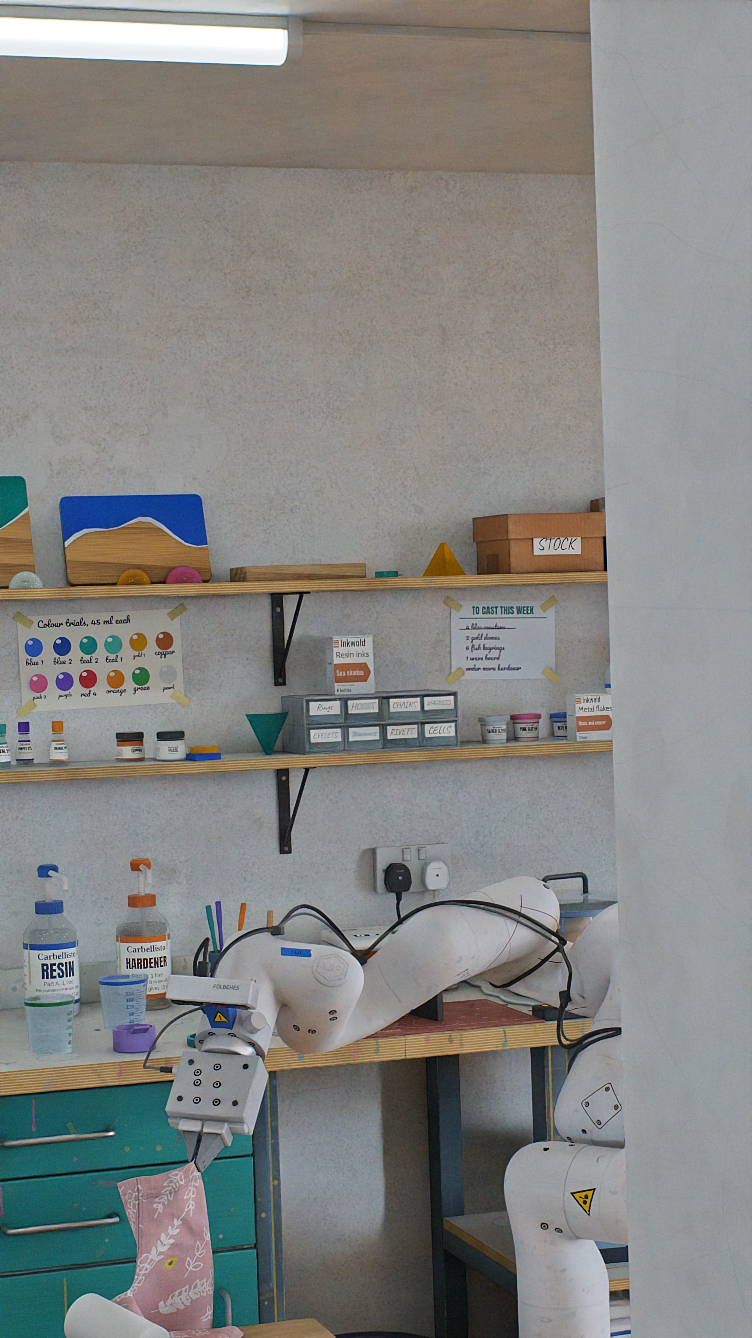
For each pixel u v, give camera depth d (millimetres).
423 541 4735
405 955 2735
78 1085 3878
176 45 3422
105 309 4541
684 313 476
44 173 4503
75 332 4525
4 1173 3866
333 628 4682
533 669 4805
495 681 4783
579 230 4824
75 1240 3901
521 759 4802
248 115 4147
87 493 4535
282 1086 4663
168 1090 3944
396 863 4686
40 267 4503
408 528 4725
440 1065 4662
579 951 2793
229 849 4626
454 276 4747
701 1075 482
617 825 515
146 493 4569
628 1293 4886
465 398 4757
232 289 4613
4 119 4113
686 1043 488
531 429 4799
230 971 2624
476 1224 4601
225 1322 3977
